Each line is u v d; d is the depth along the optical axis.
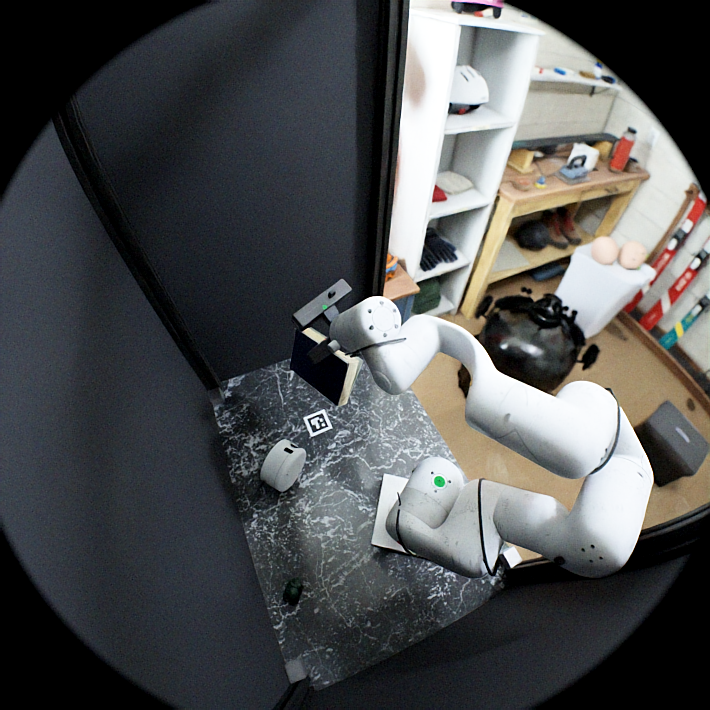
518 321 1.552
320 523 0.852
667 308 1.921
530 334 1.493
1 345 0.228
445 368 1.976
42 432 0.252
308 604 0.745
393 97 0.605
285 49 0.498
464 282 1.978
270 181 0.671
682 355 1.990
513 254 2.107
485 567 0.465
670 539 0.337
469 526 0.489
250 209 0.700
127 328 0.539
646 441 1.528
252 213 0.709
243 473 0.924
